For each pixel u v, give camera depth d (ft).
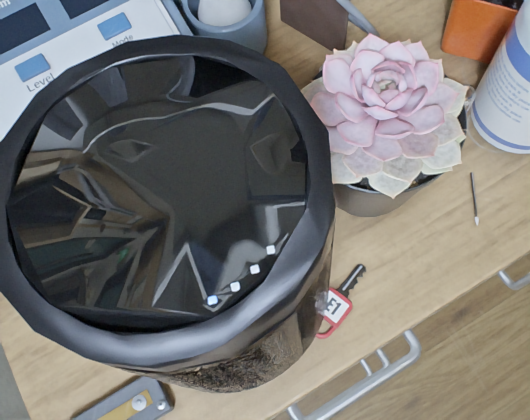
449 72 1.477
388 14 1.564
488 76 1.267
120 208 0.729
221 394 1.204
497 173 1.357
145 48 0.802
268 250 0.669
